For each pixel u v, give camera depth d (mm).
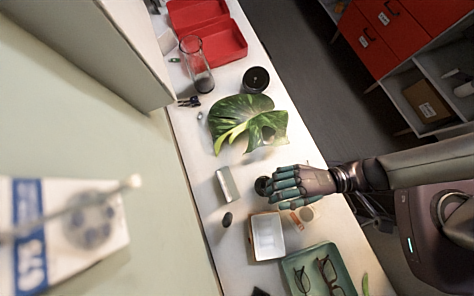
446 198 435
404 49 1107
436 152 277
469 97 1017
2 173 108
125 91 283
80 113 191
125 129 270
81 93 204
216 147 559
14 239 80
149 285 194
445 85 1043
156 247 233
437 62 1088
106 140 216
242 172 567
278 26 1860
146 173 282
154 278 206
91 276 137
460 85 1040
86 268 136
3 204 81
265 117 568
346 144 1485
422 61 1094
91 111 210
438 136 1374
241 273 490
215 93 651
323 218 522
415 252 432
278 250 470
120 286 158
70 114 177
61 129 160
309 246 496
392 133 1498
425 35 987
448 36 998
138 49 227
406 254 458
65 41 184
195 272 319
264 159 577
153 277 205
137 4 340
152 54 300
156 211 267
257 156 580
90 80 231
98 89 240
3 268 73
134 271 181
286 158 575
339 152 1468
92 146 190
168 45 684
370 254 492
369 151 1462
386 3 1095
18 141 123
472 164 244
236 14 754
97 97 231
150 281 198
